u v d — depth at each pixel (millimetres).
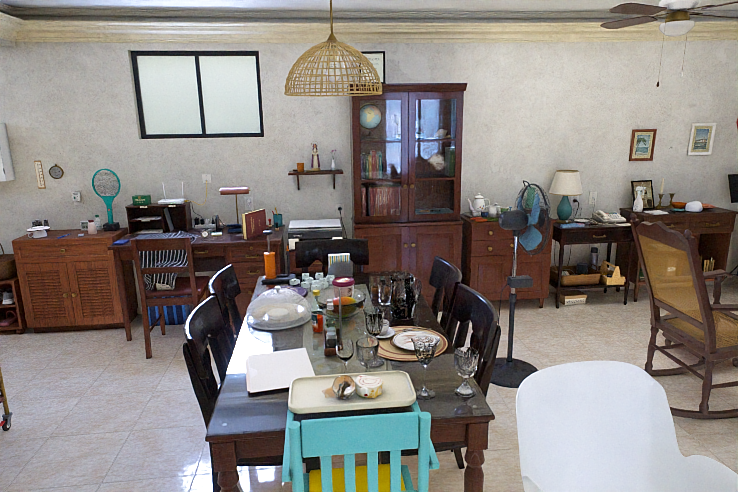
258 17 4127
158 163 4340
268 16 4122
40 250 4046
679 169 4840
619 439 1631
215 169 4400
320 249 3281
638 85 4612
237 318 2750
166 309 4309
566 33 4388
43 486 2489
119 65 4134
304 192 4525
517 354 3742
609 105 4627
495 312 2050
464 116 4514
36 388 3387
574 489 1603
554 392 1597
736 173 4909
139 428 2929
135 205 4251
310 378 1779
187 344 1907
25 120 4159
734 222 4604
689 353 3728
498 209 4588
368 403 1611
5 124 4149
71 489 2464
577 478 1608
